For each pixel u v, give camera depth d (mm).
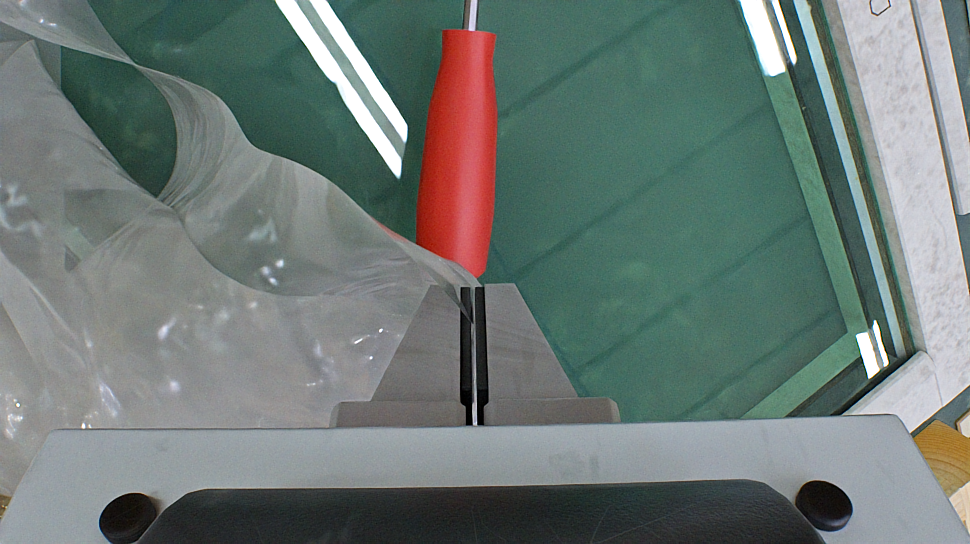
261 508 60
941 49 416
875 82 349
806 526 56
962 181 466
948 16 422
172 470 83
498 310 135
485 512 59
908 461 83
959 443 544
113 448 86
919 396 456
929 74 427
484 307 138
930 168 384
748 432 87
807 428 87
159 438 87
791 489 80
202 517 59
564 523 57
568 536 55
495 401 110
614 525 57
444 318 133
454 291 140
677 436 87
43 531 77
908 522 76
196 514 59
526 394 117
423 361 124
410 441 87
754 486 64
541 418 108
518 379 120
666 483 67
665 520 57
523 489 65
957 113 439
